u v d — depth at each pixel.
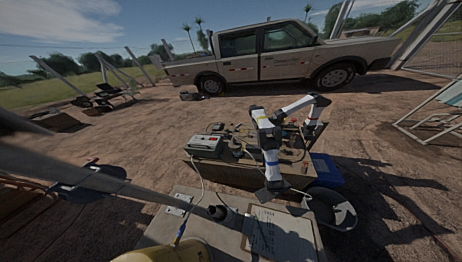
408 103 2.019
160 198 0.553
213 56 2.750
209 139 0.823
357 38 2.319
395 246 0.723
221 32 2.477
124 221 1.023
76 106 4.753
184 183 1.261
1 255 0.927
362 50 2.142
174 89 5.186
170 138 2.011
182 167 1.448
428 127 1.504
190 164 0.909
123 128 2.552
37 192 1.360
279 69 2.673
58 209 1.189
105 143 2.131
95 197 0.365
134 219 1.027
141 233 0.936
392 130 1.536
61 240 0.962
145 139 2.080
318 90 3.019
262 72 2.805
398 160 1.184
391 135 1.467
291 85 3.637
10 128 0.080
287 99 2.781
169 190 1.214
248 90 3.746
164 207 0.721
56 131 2.867
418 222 0.798
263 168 0.722
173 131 2.192
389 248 0.719
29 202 1.284
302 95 2.873
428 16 2.934
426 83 2.590
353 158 1.264
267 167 0.518
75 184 0.303
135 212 1.074
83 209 1.157
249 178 0.895
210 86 3.435
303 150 0.802
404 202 0.897
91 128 2.762
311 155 1.158
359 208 0.900
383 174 1.088
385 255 0.699
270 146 0.472
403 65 3.428
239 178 0.947
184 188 0.809
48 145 2.327
